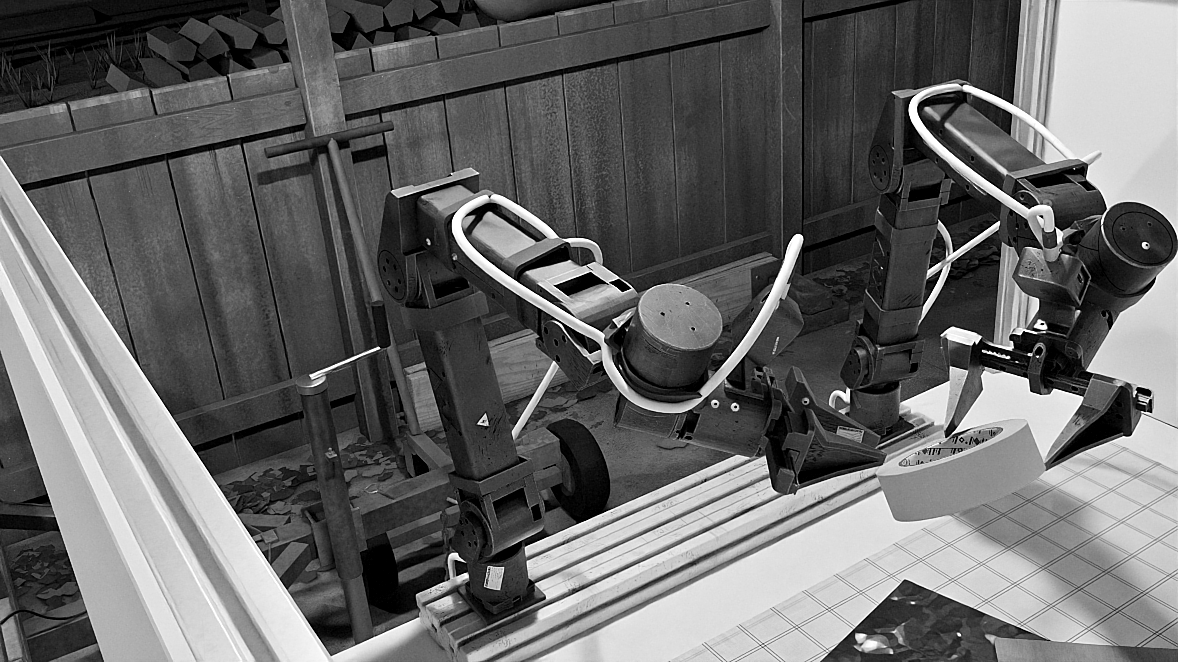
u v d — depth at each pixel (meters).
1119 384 0.858
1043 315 0.925
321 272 3.192
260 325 3.150
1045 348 0.909
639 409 0.830
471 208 0.952
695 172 3.758
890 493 0.873
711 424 0.841
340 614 2.668
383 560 2.567
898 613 1.192
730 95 3.727
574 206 3.559
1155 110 1.369
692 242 3.851
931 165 1.204
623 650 1.177
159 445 0.404
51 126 2.707
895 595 1.217
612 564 1.241
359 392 3.300
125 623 0.452
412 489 2.389
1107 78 1.411
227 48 4.963
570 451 2.827
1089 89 1.436
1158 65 1.349
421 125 3.200
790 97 3.743
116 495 0.378
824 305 3.788
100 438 0.412
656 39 3.462
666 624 1.208
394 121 3.155
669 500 1.342
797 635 1.176
